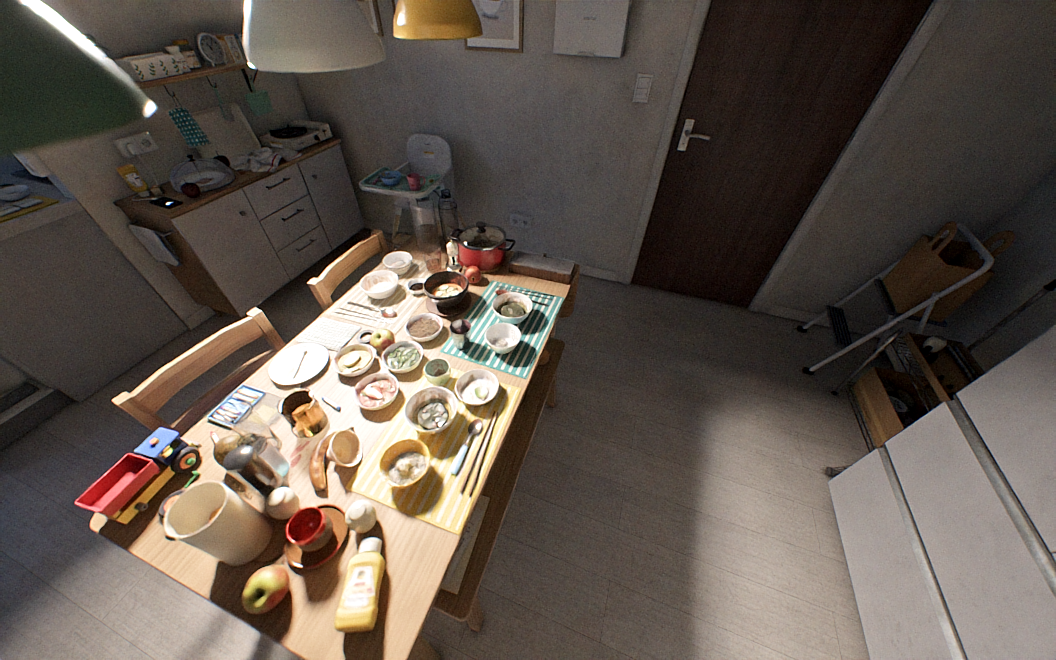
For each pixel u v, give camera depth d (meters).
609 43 1.733
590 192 2.319
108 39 1.672
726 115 1.820
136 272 1.997
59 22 0.332
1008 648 0.806
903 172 1.721
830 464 1.674
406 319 1.283
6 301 1.599
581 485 1.604
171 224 1.780
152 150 1.886
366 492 0.853
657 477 1.630
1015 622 0.806
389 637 0.667
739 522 1.496
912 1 1.392
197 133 1.912
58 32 0.322
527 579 1.354
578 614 1.280
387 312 1.308
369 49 0.592
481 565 1.007
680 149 1.983
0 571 1.371
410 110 2.390
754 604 1.300
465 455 0.919
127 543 0.777
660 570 1.375
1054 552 0.776
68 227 1.717
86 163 1.706
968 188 1.677
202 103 2.068
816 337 2.264
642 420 1.840
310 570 0.742
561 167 2.281
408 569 0.743
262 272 2.251
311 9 0.530
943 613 0.963
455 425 0.980
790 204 1.972
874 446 1.621
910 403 1.707
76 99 0.317
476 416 1.000
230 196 1.968
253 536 0.735
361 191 2.995
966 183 1.668
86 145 1.691
